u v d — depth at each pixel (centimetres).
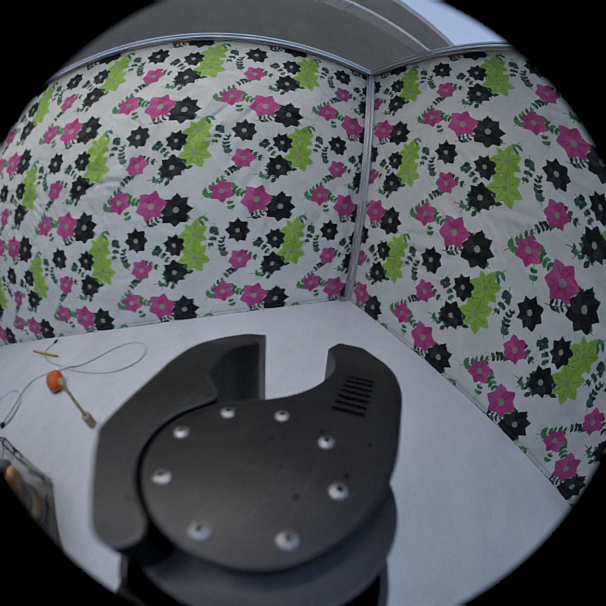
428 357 46.1
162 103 26.5
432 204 38.9
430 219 40.5
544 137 9.2
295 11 25.1
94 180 28.0
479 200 28.2
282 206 51.9
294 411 5.0
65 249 30.7
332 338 53.4
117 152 27.9
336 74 35.8
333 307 68.2
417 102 30.7
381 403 5.4
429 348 45.8
